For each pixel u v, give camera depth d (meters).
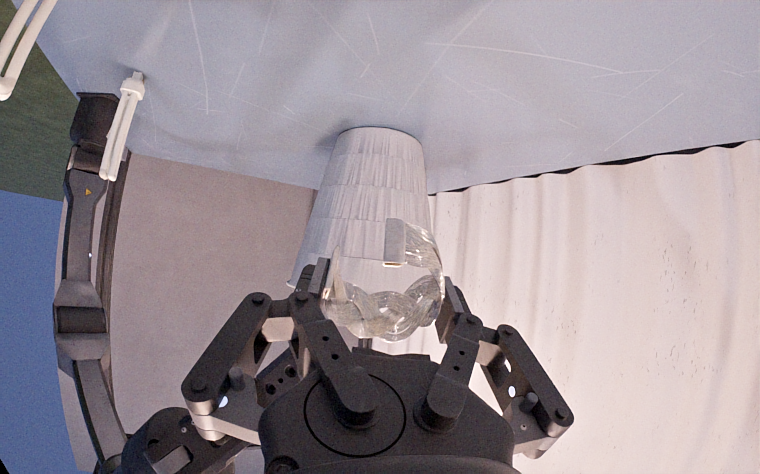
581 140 0.426
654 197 0.409
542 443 0.087
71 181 0.331
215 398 0.074
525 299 0.624
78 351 0.249
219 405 0.077
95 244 1.477
